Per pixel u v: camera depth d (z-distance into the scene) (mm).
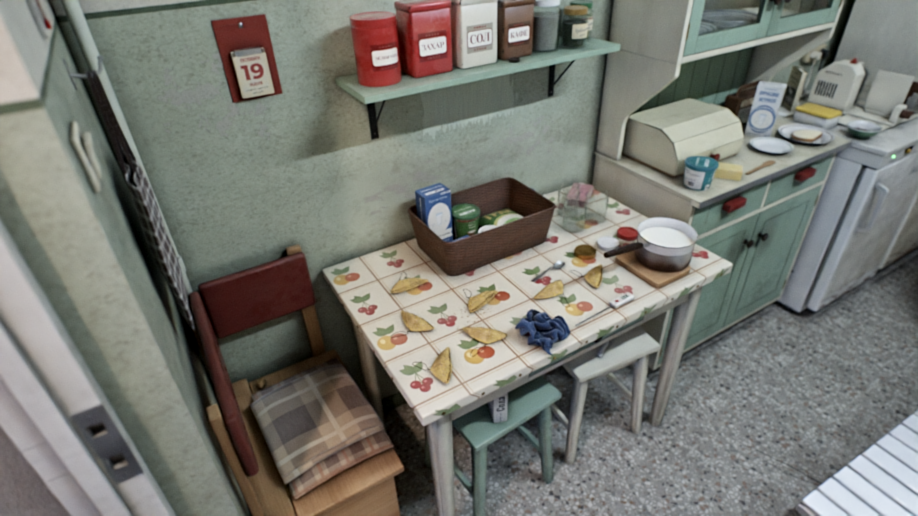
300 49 1317
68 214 667
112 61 1132
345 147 1500
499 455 1931
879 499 998
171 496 960
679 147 1774
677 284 1512
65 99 789
